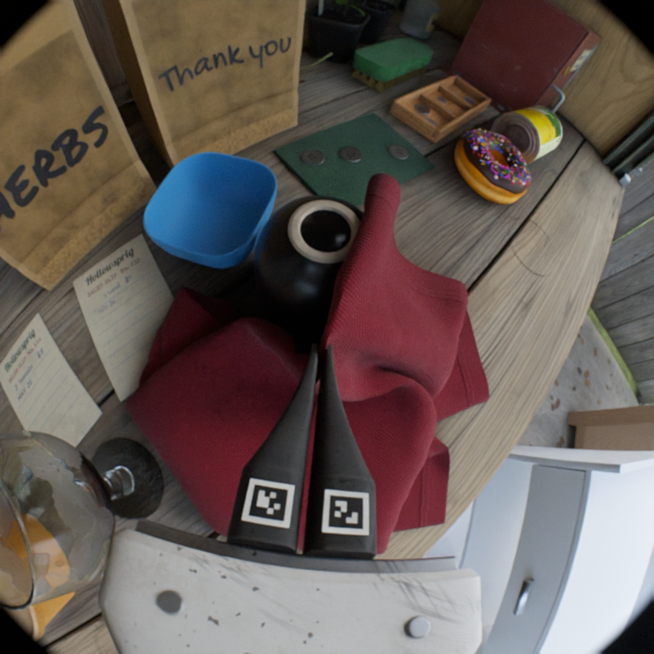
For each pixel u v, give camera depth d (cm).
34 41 7.0
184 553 5.4
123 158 19.9
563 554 34.0
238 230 25.5
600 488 34.9
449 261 28.1
